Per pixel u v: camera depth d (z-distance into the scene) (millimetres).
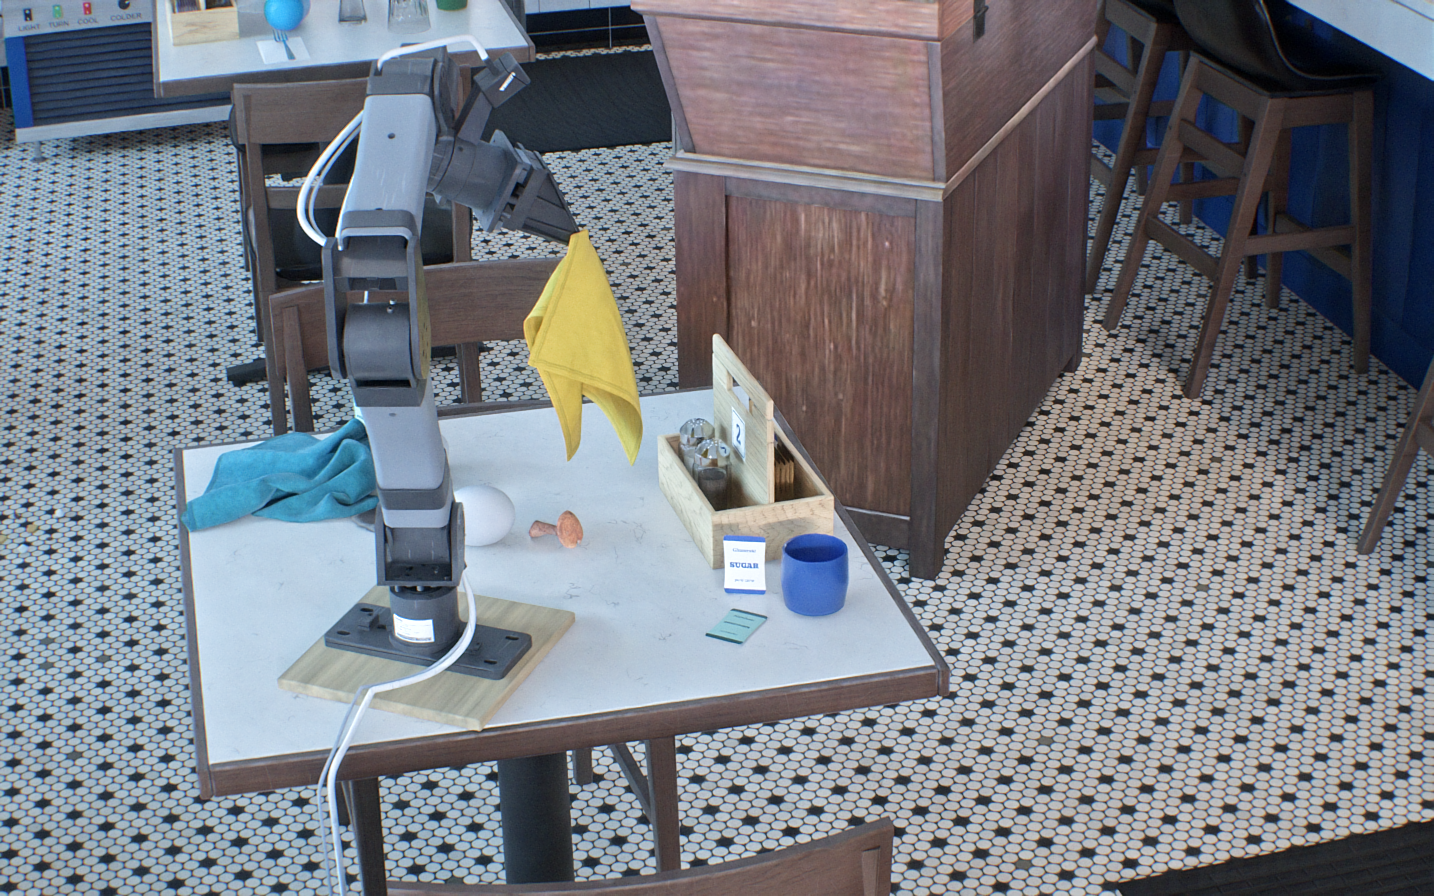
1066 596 3784
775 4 3475
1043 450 4298
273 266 3923
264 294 3945
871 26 3429
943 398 3718
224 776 1990
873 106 3521
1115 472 4208
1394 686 3495
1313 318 4885
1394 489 3836
